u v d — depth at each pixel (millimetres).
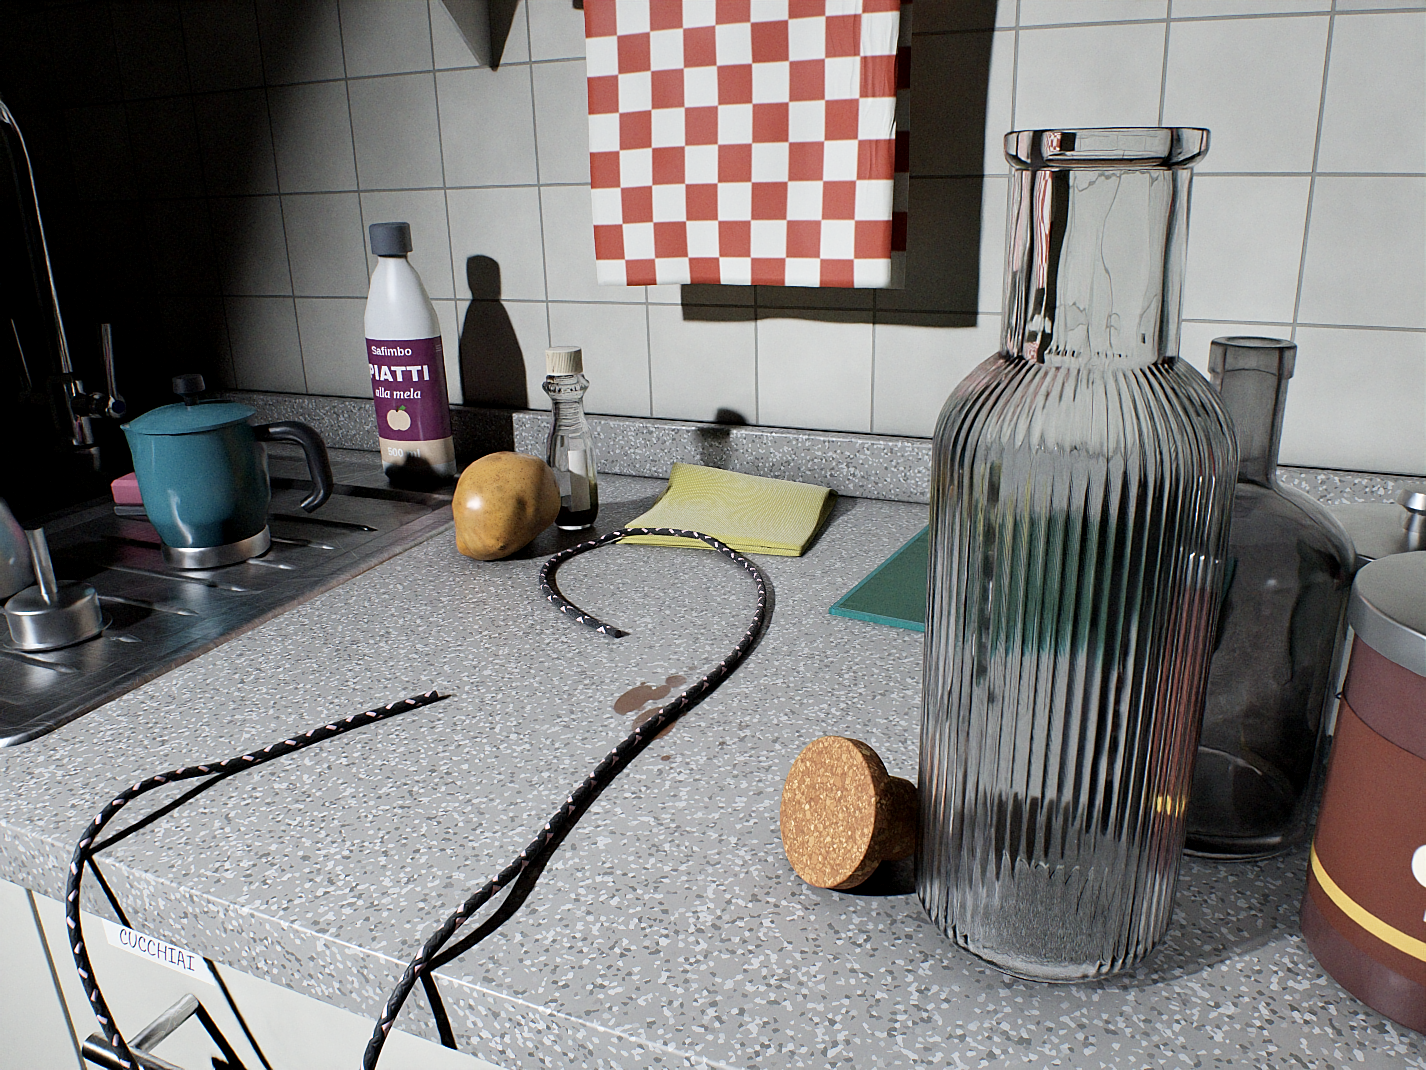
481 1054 369
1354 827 330
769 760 494
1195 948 366
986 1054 325
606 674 583
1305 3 666
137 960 485
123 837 445
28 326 1250
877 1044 331
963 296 811
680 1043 333
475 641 628
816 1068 322
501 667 594
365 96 966
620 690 564
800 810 414
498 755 504
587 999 353
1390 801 315
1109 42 719
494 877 403
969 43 754
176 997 481
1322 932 349
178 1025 464
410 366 903
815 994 352
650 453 940
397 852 433
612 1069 345
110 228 1146
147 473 739
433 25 917
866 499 872
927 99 777
